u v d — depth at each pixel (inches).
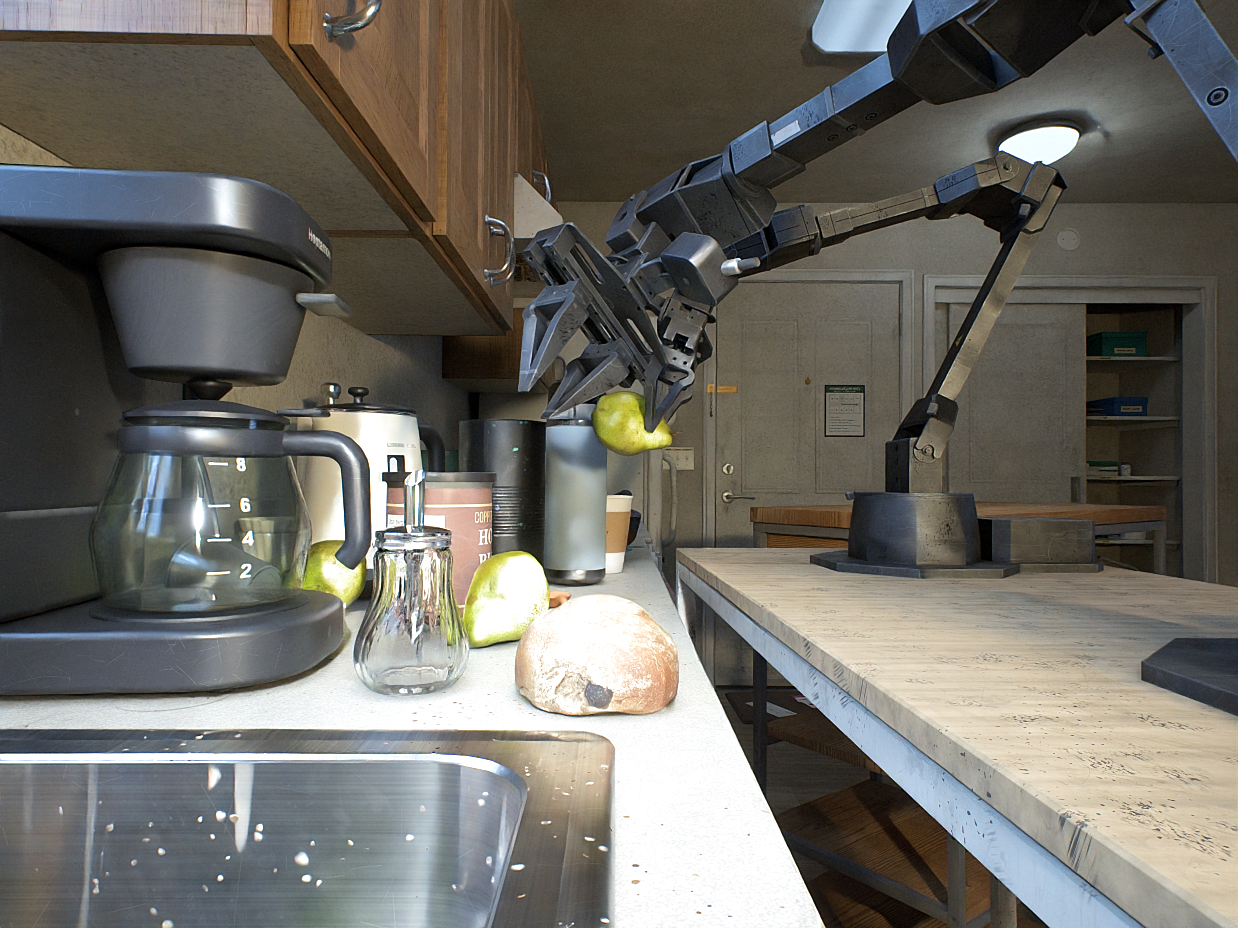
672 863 11.13
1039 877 9.70
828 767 114.62
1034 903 9.81
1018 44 19.02
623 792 13.61
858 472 156.95
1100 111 118.72
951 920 57.81
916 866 64.81
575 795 13.20
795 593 26.26
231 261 20.50
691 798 13.38
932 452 32.87
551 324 23.09
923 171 141.57
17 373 19.70
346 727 17.03
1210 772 10.46
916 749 13.23
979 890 61.20
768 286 157.56
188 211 18.99
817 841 69.02
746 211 24.85
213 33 23.06
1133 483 182.37
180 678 18.82
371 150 31.80
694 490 156.81
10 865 14.90
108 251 20.33
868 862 65.38
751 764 115.50
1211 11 93.84
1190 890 7.45
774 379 157.25
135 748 15.44
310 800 15.00
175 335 20.46
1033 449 158.20
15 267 19.61
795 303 157.50
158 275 20.09
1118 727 12.30
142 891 14.87
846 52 96.64
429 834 14.95
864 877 63.51
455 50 44.97
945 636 19.27
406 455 36.75
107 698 19.21
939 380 34.61
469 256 49.54
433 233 42.79
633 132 126.21
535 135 88.70
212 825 14.96
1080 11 18.60
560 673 17.91
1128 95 113.87
